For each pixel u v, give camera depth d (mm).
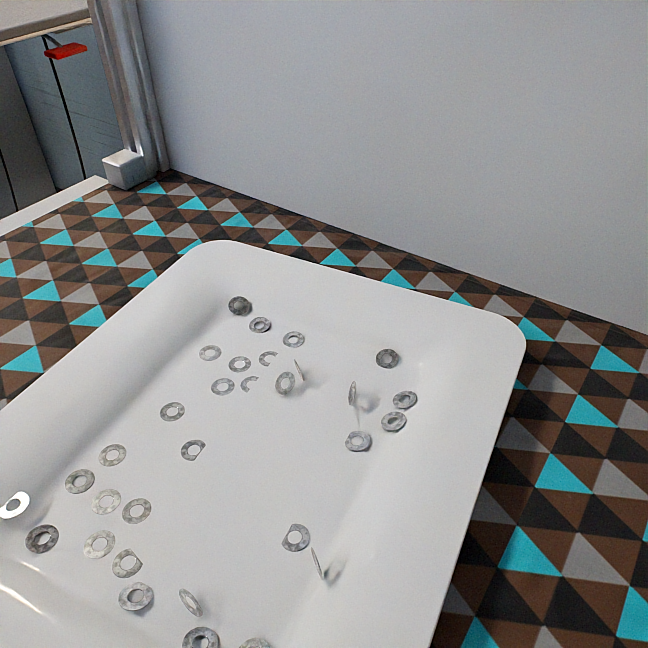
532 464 335
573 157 377
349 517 302
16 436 326
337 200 510
